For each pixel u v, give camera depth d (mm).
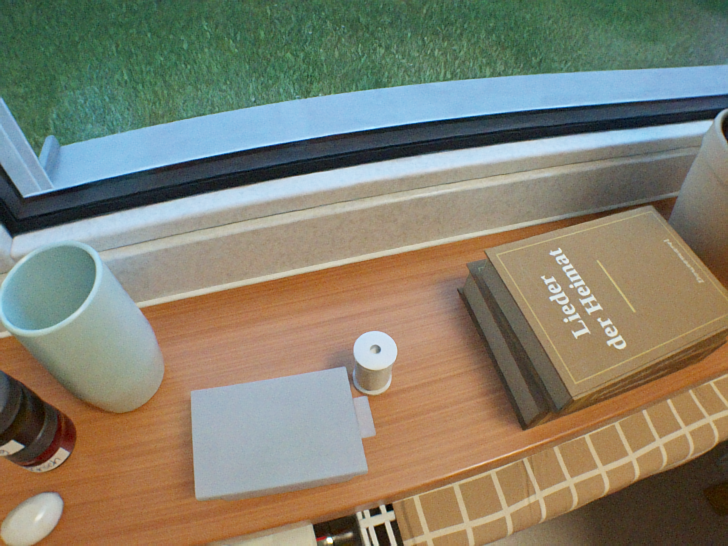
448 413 295
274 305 343
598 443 349
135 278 316
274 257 342
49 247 232
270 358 316
